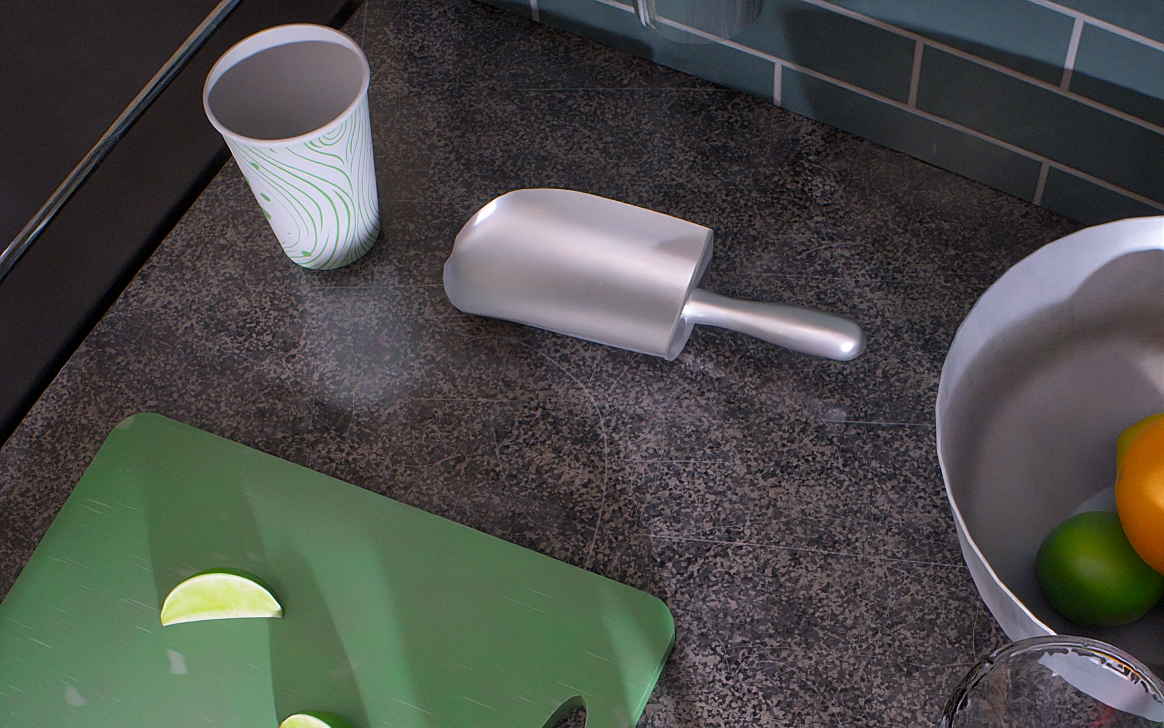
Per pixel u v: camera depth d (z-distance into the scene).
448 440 0.789
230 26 0.931
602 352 0.810
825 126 0.872
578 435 0.791
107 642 0.732
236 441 0.788
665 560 0.765
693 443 0.790
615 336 0.806
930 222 0.846
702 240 0.800
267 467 0.769
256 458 0.771
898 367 0.809
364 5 0.906
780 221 0.845
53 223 0.871
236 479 0.766
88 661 0.728
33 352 0.836
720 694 0.738
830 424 0.795
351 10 0.946
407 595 0.743
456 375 0.804
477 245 0.829
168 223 0.876
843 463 0.787
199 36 0.856
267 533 0.755
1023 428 0.755
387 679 0.727
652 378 0.804
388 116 0.871
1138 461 0.675
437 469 0.782
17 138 0.896
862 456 0.788
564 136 0.866
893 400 0.801
